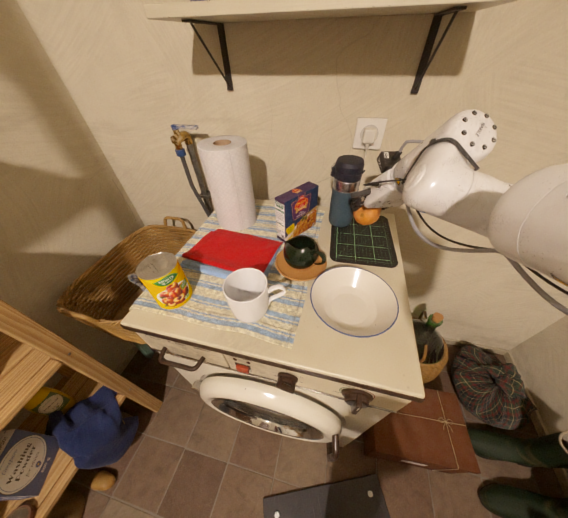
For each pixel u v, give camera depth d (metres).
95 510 0.855
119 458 0.871
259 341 0.433
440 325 1.210
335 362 0.402
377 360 0.403
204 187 0.909
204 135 0.796
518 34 0.481
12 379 0.591
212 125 0.766
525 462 0.863
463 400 1.028
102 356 1.096
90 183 0.922
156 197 1.057
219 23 0.562
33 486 0.664
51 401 0.761
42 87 0.736
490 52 0.508
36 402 0.724
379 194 0.463
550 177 0.168
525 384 1.094
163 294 0.445
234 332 0.447
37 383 0.583
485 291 0.979
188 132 0.803
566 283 0.157
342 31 0.540
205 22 0.512
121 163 0.968
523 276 0.265
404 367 0.394
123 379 0.848
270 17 0.485
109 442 0.794
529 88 0.532
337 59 0.576
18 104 0.689
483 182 0.291
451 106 0.587
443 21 0.493
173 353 0.555
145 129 0.834
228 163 0.541
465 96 0.567
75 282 0.817
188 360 0.584
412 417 0.877
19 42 0.671
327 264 0.578
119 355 1.191
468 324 1.152
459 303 1.065
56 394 0.775
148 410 1.085
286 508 0.841
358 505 0.843
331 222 0.687
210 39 0.609
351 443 0.982
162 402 1.101
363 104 0.628
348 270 0.508
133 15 0.613
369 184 0.440
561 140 0.582
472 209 0.301
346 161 0.563
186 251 0.616
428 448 0.810
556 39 0.474
